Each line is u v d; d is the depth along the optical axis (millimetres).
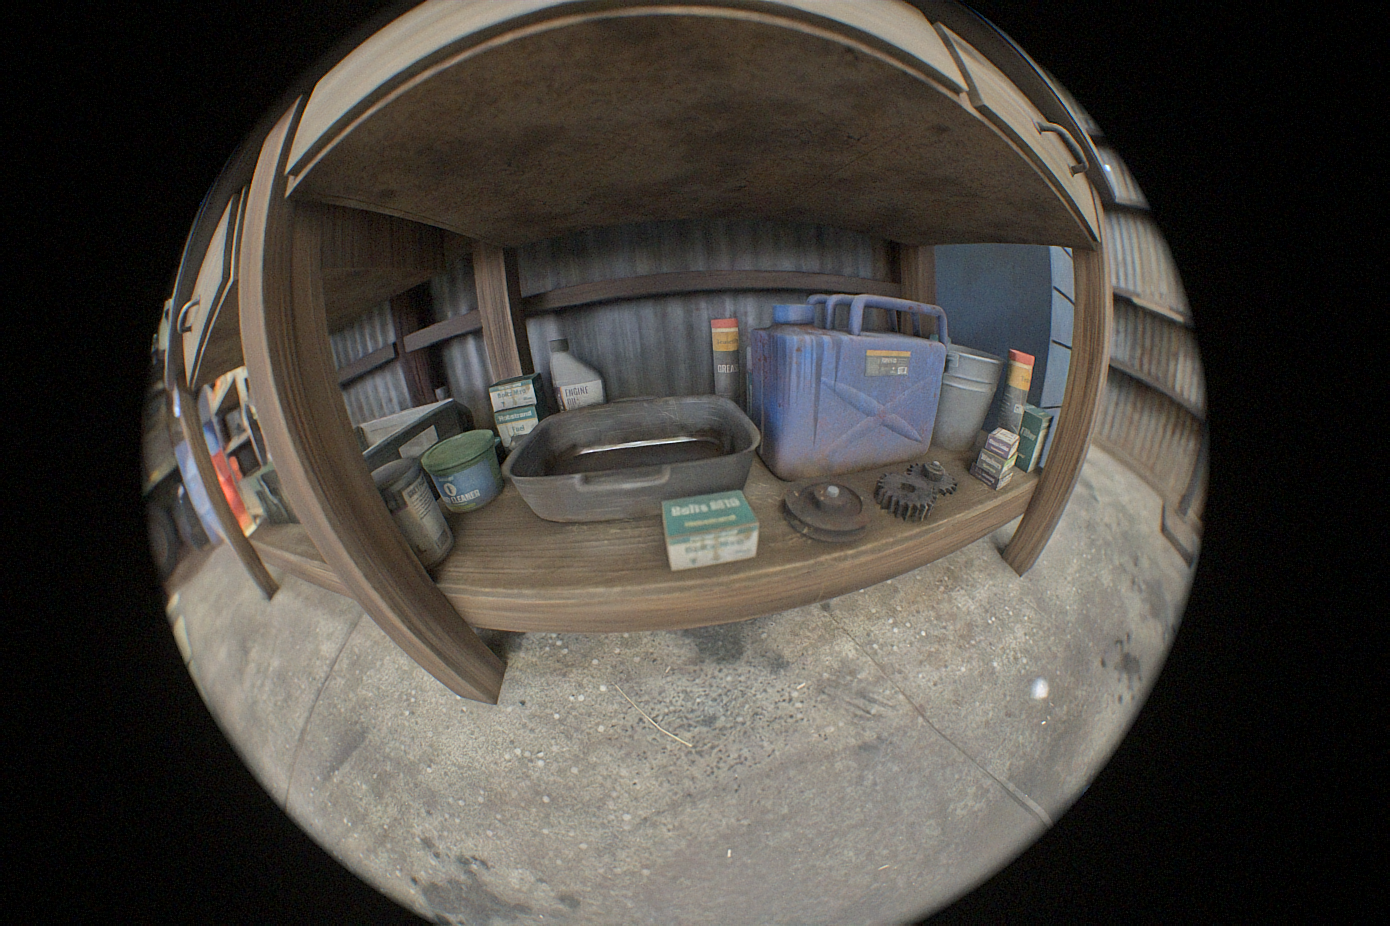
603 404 616
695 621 332
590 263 781
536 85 94
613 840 144
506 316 578
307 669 201
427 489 330
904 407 398
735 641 426
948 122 78
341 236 197
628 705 337
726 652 410
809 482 393
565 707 328
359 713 196
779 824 151
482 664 323
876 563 321
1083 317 149
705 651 416
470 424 620
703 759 256
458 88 64
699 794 209
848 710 278
